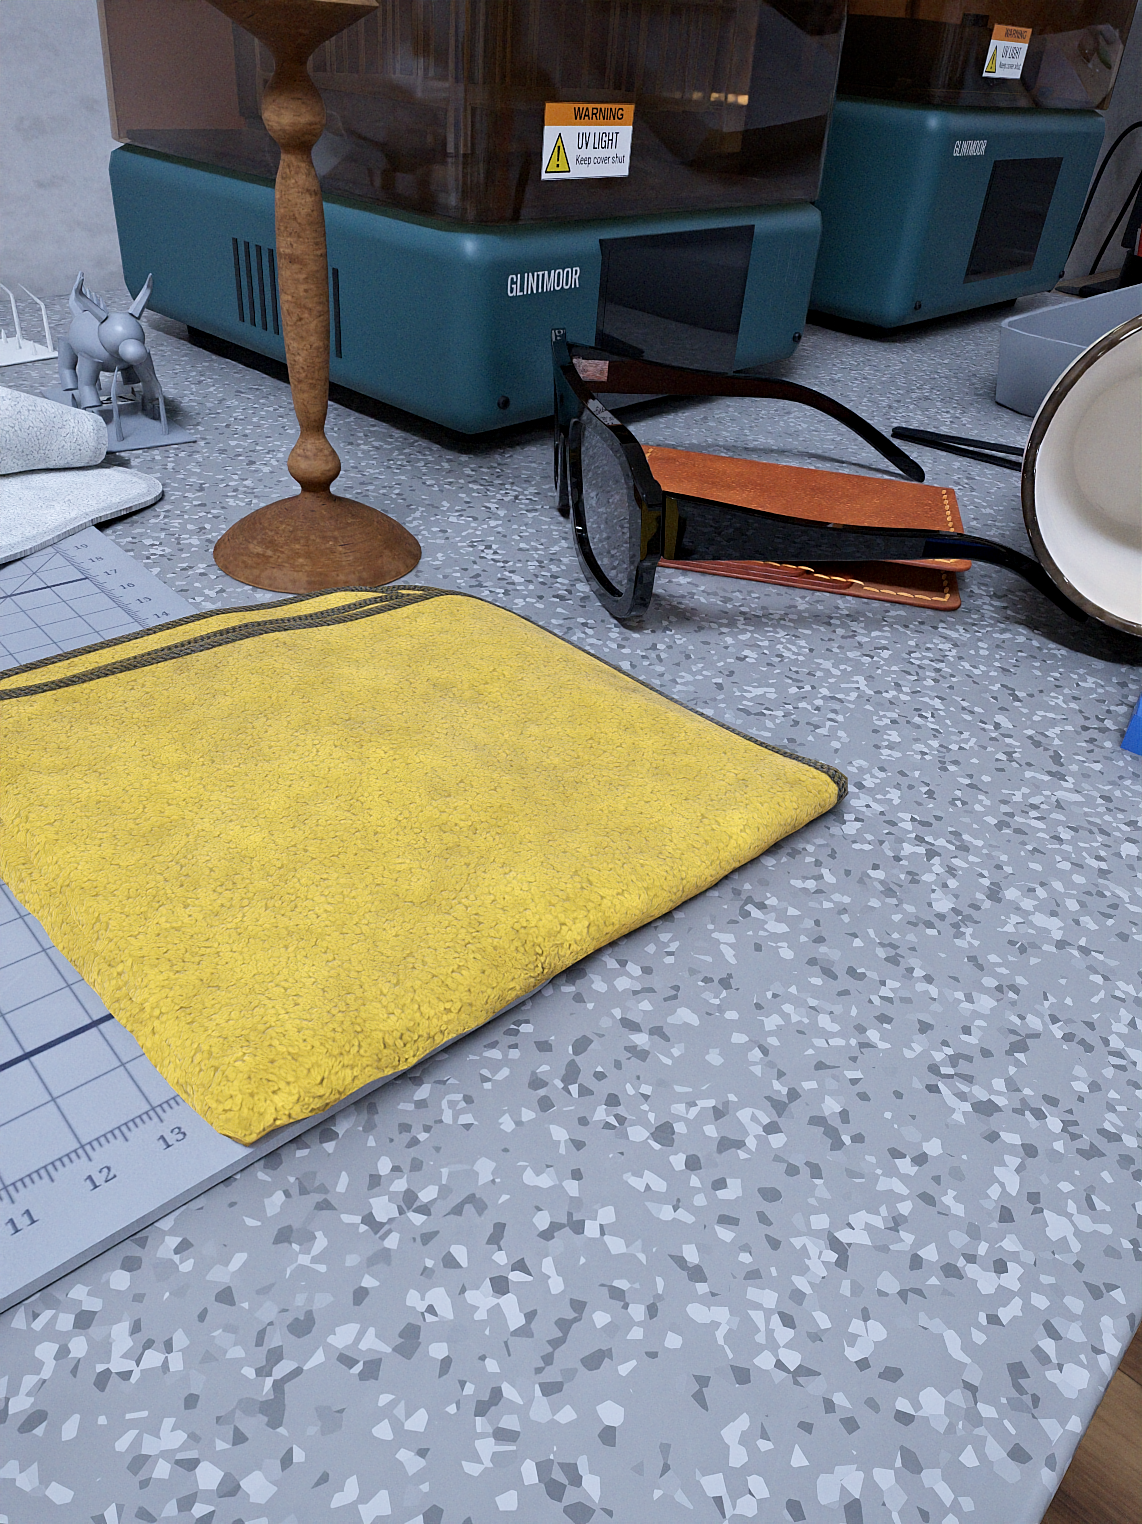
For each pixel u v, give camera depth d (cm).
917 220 56.0
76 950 17.4
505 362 37.8
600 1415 12.8
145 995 16.0
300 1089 15.0
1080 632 31.5
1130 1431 95.8
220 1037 15.3
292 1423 12.5
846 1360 13.5
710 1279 14.3
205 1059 15.1
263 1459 12.1
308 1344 13.2
